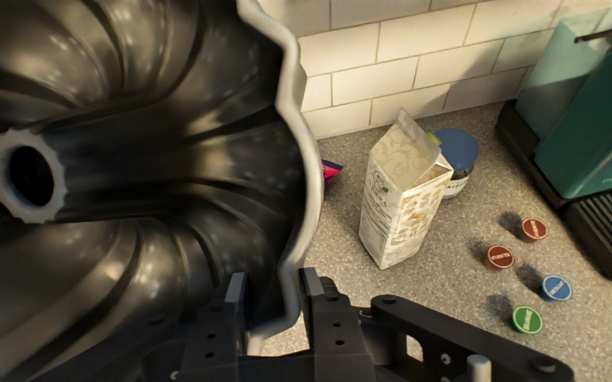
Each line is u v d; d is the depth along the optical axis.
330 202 0.643
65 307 0.247
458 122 0.723
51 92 0.255
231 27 0.212
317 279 0.151
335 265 0.578
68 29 0.235
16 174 0.179
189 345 0.090
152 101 0.221
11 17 0.226
